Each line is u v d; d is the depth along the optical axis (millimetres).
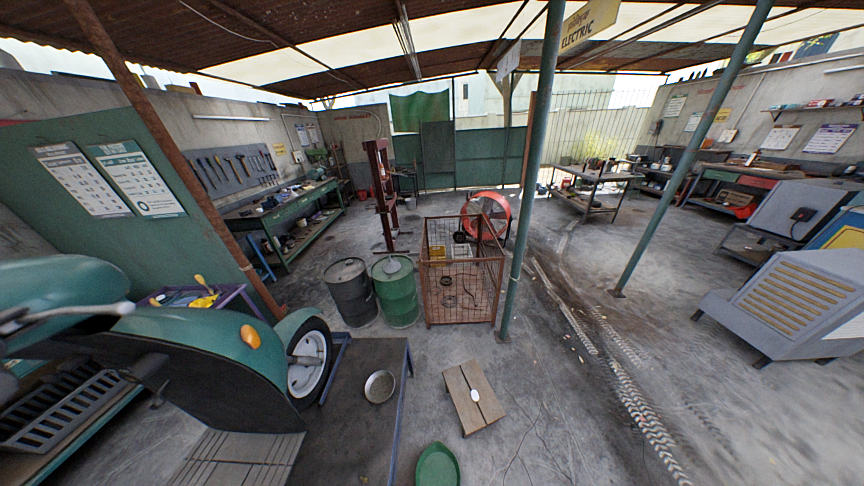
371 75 3455
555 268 2315
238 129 2614
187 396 534
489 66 3869
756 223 1956
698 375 1231
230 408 561
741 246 2184
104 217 1114
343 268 1694
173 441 1139
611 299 1846
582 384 1265
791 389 1109
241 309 1525
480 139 4734
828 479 814
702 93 3375
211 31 1533
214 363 420
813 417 993
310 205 4153
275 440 625
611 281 2048
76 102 1351
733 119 3022
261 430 630
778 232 1815
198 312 442
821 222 1596
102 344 321
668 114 3945
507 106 5207
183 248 1231
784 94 2510
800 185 1673
